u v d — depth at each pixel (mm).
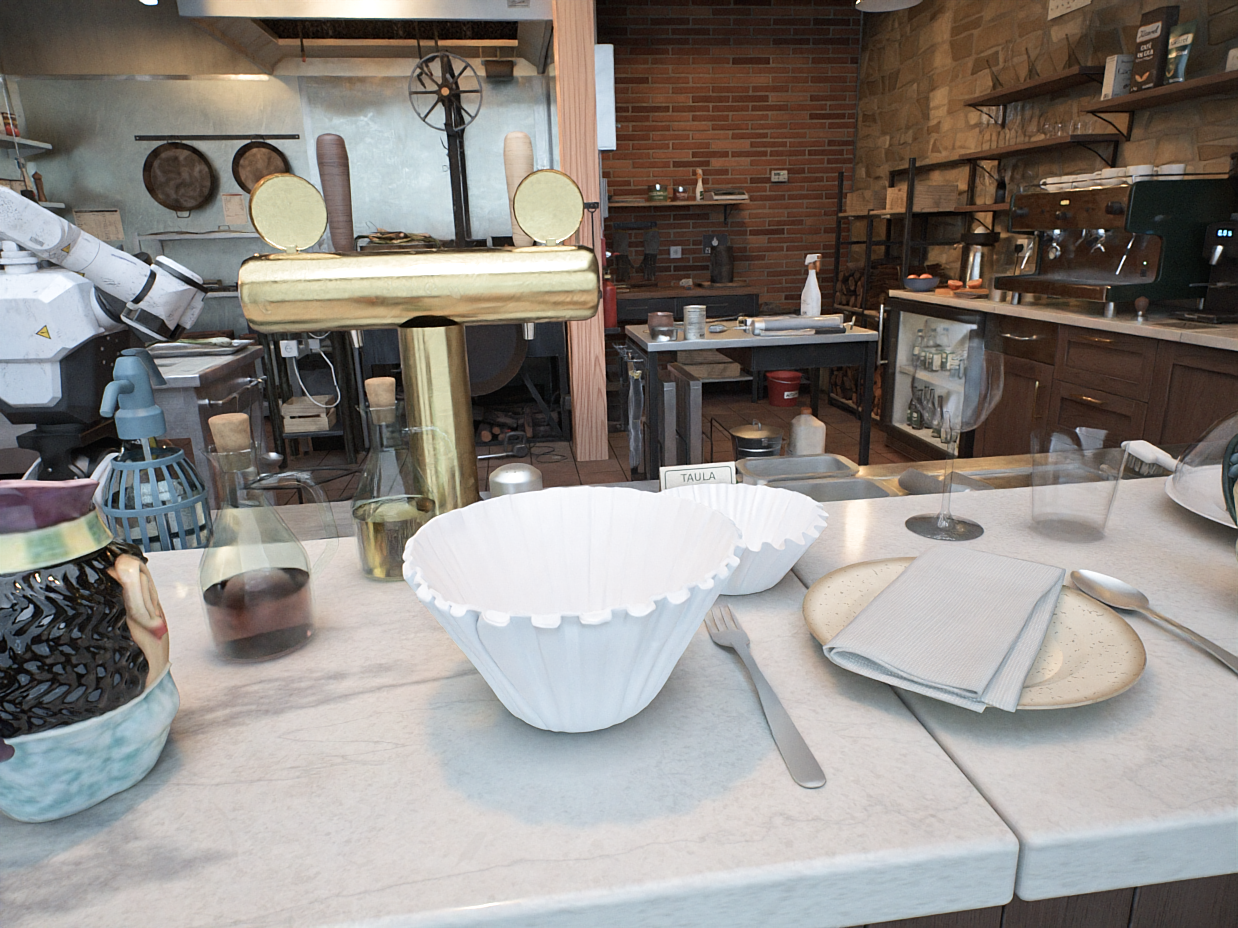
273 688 517
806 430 3316
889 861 366
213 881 363
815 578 655
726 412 5774
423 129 5698
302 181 765
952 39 4759
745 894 359
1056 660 510
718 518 495
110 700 393
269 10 4036
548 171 793
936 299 4014
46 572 376
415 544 468
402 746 454
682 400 3076
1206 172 3110
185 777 434
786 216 6233
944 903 377
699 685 506
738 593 627
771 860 365
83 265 1260
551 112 4942
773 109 5996
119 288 1300
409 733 466
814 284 3278
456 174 4513
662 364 6416
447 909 344
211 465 2660
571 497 561
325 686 518
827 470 1245
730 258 5937
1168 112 3263
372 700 500
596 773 427
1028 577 574
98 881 365
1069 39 3807
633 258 6158
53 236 1201
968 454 3824
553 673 404
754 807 398
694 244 6187
